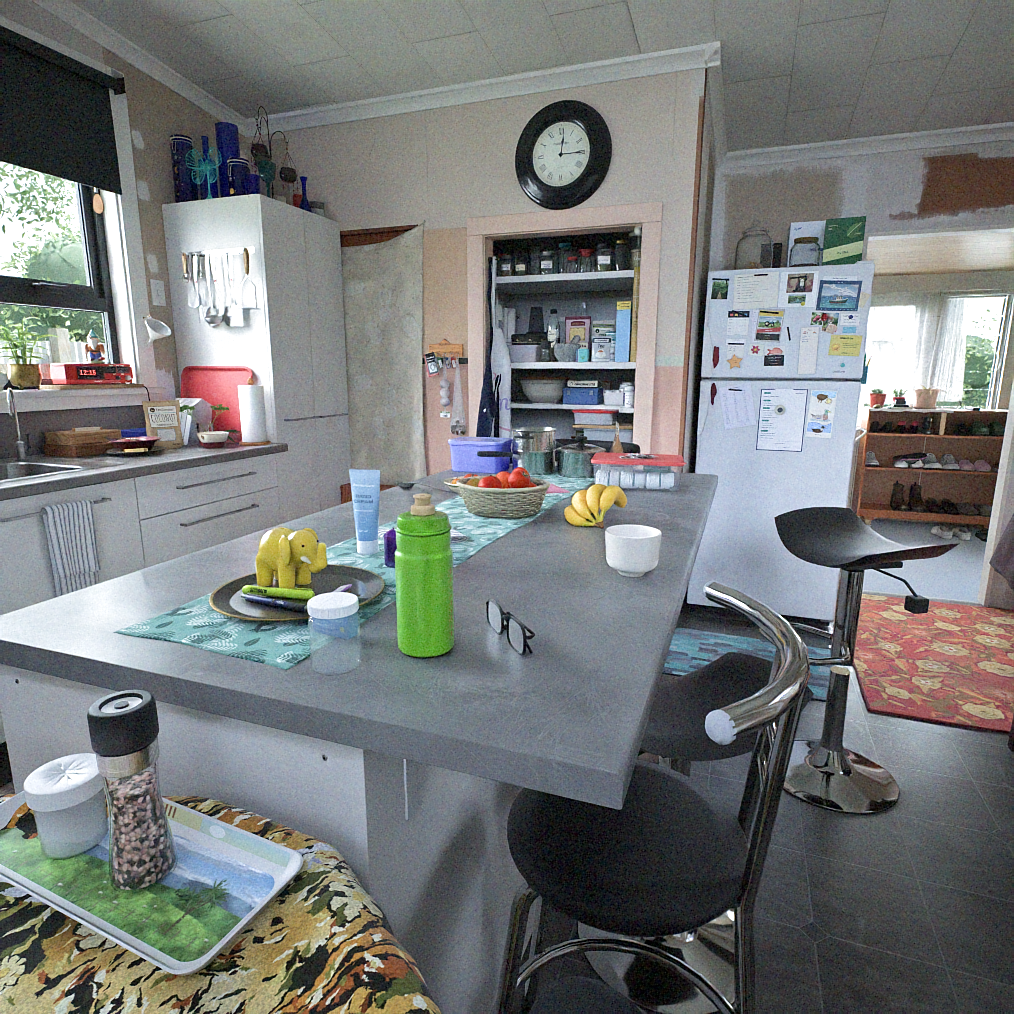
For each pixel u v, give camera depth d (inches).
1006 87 110.67
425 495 31.98
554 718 27.00
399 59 110.07
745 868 32.94
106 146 106.79
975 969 55.35
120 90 107.25
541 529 59.01
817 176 136.12
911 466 208.07
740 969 33.27
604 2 93.73
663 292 113.64
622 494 62.08
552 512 66.06
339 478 139.17
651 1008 51.54
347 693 29.05
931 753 86.58
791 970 55.21
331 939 22.82
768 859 67.74
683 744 48.03
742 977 33.15
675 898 31.54
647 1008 51.62
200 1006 21.01
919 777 81.47
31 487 76.48
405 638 32.46
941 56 102.93
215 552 51.35
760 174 139.70
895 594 147.90
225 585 41.83
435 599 31.90
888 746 88.17
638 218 112.00
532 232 119.56
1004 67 105.09
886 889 63.86
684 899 31.55
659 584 43.93
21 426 98.29
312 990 21.37
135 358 116.11
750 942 32.99
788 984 53.95
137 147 113.35
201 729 32.03
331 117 128.18
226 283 116.11
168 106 118.54
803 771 80.49
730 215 143.25
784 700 27.09
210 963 22.53
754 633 125.96
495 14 97.40
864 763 82.51
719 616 134.62
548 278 127.61
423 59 109.78
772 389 122.32
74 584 82.10
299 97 123.97
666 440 118.40
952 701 99.60
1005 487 135.11
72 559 80.72
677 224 110.73
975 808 75.72
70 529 80.48
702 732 49.83
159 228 118.71
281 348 118.96
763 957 56.43
